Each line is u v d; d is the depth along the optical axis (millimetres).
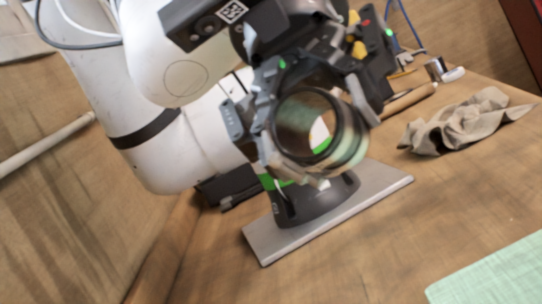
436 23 3361
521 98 1349
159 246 1410
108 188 1399
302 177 479
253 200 1674
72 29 1162
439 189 1122
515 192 965
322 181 519
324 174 511
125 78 1208
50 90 1361
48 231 1073
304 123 521
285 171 484
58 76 1440
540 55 2923
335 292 960
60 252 1077
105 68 1195
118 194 1436
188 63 762
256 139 551
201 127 1252
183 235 1594
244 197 1700
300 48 573
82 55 1184
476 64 3390
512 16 3027
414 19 3359
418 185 1189
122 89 1209
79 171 1302
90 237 1206
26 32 1395
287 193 1271
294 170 479
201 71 771
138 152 1254
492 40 3372
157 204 1648
